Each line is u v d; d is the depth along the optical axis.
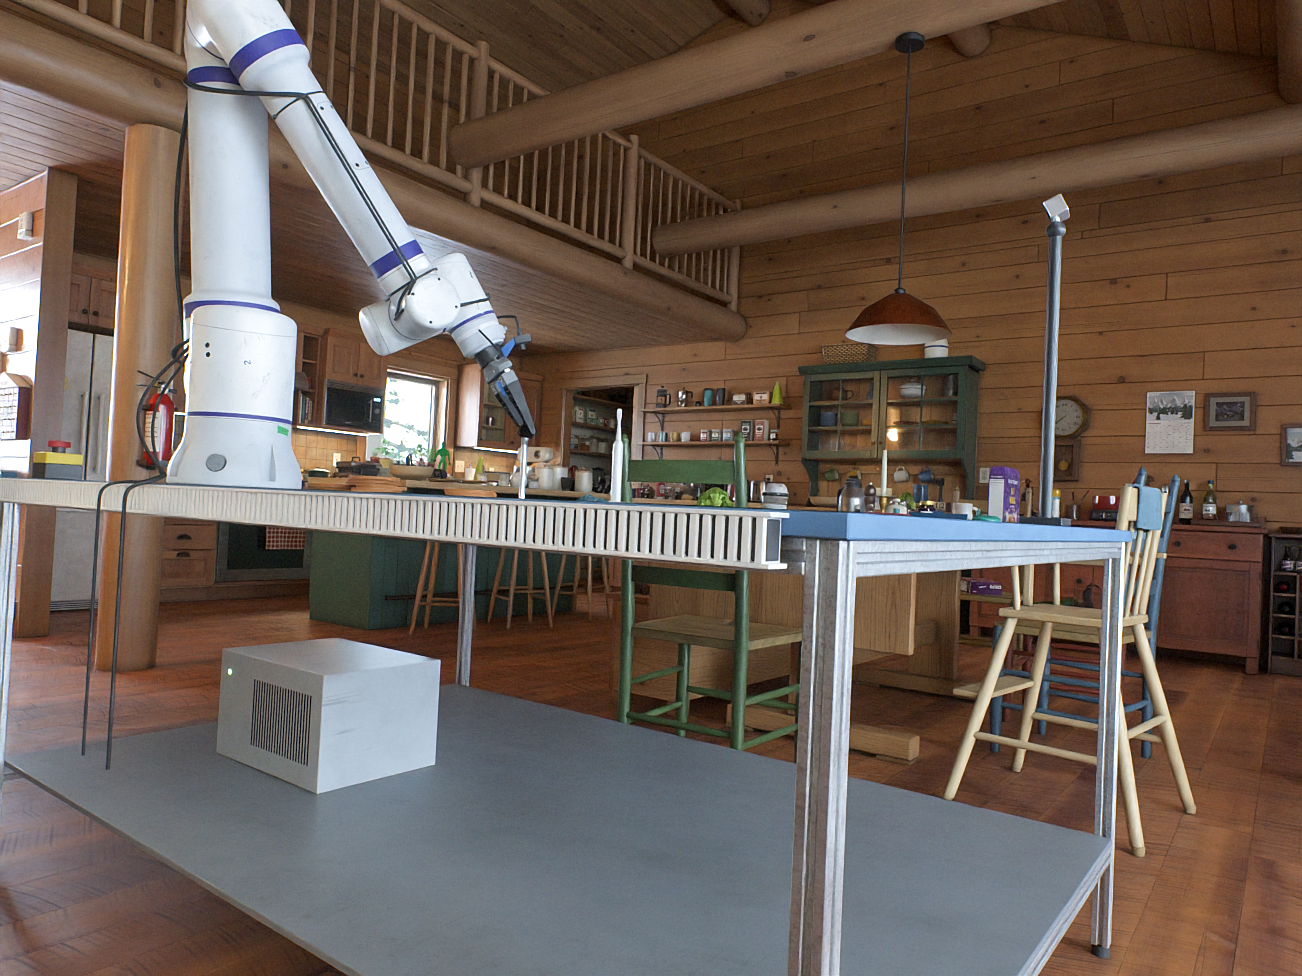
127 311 3.833
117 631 1.277
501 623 5.916
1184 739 3.486
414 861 1.401
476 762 1.951
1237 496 5.719
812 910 0.680
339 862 1.383
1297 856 2.248
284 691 1.779
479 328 1.758
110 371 5.634
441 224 5.170
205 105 1.521
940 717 3.673
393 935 1.160
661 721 2.519
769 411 7.800
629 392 11.194
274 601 6.521
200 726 2.138
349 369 7.455
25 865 1.838
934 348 6.688
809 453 7.196
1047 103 6.533
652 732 2.290
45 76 3.530
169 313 3.935
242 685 1.878
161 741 1.996
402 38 7.770
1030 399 6.504
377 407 7.690
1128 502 2.335
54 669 3.778
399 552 5.502
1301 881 2.084
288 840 1.461
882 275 7.233
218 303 1.512
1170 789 2.788
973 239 6.807
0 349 4.853
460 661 2.795
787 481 7.661
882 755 2.984
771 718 3.232
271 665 1.813
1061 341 6.396
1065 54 6.473
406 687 1.856
